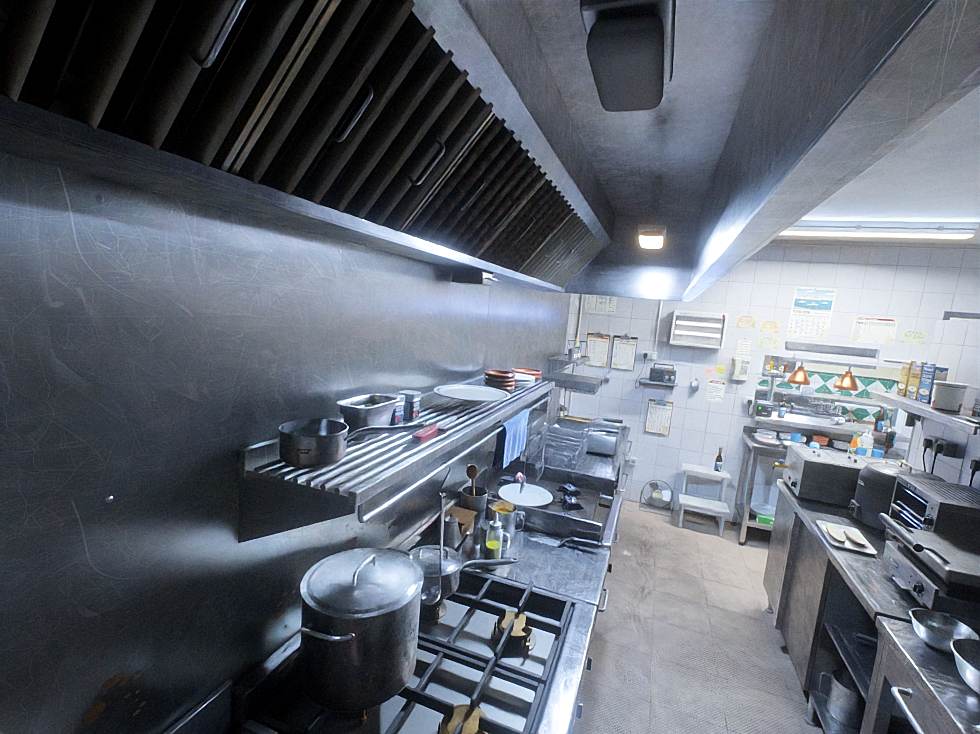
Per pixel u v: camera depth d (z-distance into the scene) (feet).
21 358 2.046
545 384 8.231
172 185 2.259
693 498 13.716
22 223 1.994
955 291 11.881
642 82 2.245
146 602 2.718
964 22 0.658
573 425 11.592
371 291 4.389
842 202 8.968
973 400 7.298
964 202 8.364
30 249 2.029
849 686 6.824
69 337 2.200
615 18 2.011
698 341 14.021
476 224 4.697
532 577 5.503
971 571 5.050
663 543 12.496
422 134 3.053
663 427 14.580
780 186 1.457
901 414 12.659
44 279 2.086
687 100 4.496
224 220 2.870
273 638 3.744
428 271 5.380
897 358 12.421
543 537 6.491
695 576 11.003
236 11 1.717
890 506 7.216
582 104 4.768
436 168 3.513
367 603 3.376
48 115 1.623
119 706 2.651
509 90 3.378
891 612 5.279
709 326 13.710
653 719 6.968
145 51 1.811
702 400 14.163
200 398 2.870
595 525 6.355
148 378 2.563
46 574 2.238
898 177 7.363
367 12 2.269
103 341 2.335
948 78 0.797
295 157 2.576
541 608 5.202
